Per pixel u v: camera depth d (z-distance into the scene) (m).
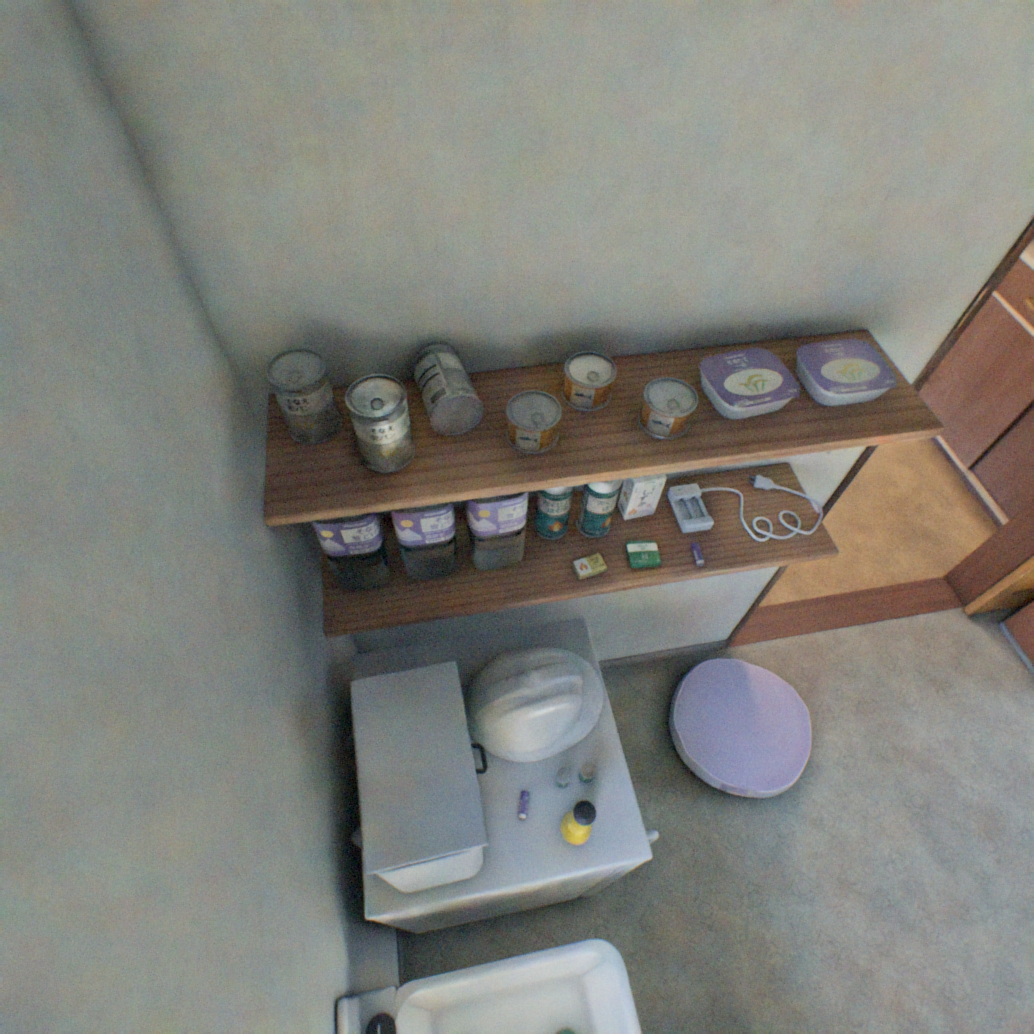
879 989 1.731
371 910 1.078
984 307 2.515
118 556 0.516
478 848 0.924
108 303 0.561
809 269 0.967
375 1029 1.053
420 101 0.683
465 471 0.888
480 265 0.858
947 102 0.792
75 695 0.431
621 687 2.200
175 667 0.592
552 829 1.156
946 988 1.736
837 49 0.718
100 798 0.443
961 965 1.767
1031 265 2.290
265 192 0.729
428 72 0.662
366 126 0.693
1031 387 2.370
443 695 0.982
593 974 1.238
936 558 2.538
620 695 2.184
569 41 0.663
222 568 0.759
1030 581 2.233
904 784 2.039
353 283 0.844
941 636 2.342
